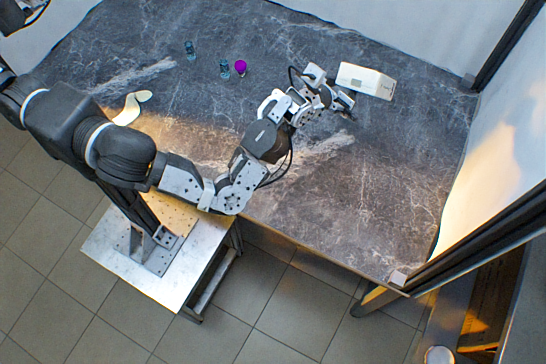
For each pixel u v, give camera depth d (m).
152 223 1.271
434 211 1.163
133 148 0.686
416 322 1.687
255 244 1.868
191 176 0.746
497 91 1.122
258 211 1.178
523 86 0.906
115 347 1.670
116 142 0.680
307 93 0.790
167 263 1.346
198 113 1.333
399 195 1.188
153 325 1.713
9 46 1.318
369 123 1.302
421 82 1.376
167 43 1.482
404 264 1.097
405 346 1.644
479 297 1.447
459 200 1.039
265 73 1.401
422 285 0.947
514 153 0.766
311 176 1.223
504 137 0.877
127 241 1.382
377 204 1.178
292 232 1.148
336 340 1.669
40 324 1.713
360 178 1.216
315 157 1.251
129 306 1.750
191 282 1.327
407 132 1.285
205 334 1.694
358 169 1.229
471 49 1.265
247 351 1.659
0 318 1.723
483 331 1.286
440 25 1.265
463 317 1.499
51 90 0.725
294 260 1.830
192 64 1.430
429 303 1.721
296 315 1.722
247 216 1.187
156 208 1.435
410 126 1.295
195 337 1.689
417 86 1.368
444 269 0.822
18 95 0.759
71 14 1.497
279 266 1.820
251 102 1.347
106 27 1.540
